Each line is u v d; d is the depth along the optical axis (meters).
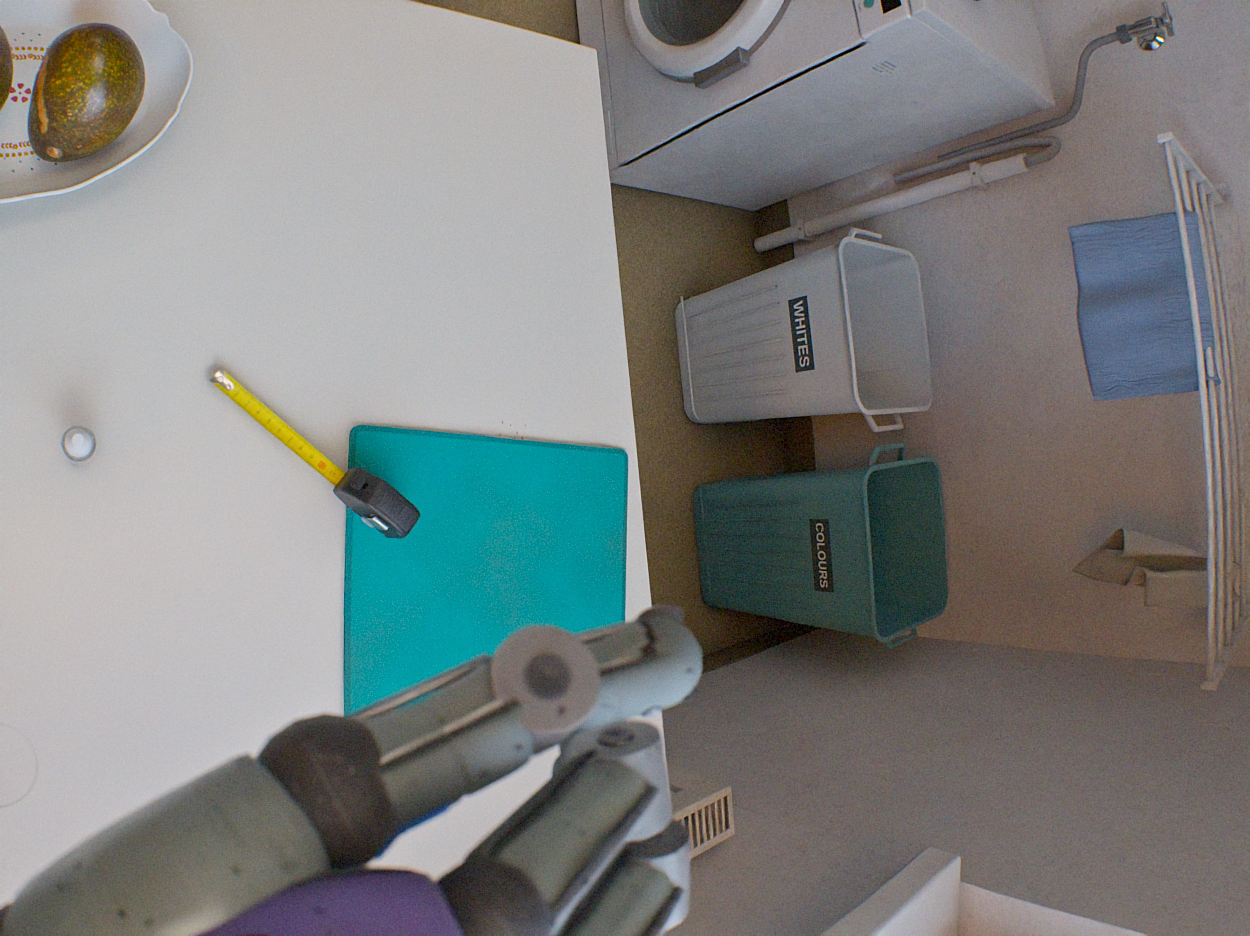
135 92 0.400
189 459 0.482
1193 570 1.080
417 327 0.595
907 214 1.668
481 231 0.634
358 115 0.565
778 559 1.595
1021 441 1.515
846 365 1.406
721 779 1.116
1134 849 0.729
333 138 0.552
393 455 0.574
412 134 0.595
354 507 0.537
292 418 0.530
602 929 0.106
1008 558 1.559
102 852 0.072
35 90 0.368
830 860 0.845
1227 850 0.674
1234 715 0.995
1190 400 1.232
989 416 1.568
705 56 1.271
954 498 1.652
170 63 0.448
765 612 1.648
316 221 0.543
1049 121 1.341
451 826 0.592
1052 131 1.373
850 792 1.016
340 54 0.554
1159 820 0.773
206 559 0.487
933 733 1.177
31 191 0.393
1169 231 0.905
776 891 0.795
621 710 0.115
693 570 1.797
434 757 0.096
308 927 0.072
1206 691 1.111
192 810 0.079
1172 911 0.605
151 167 0.465
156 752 0.454
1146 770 0.902
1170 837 0.731
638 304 1.722
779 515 1.582
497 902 0.082
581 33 1.613
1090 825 0.804
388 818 0.092
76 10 0.409
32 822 0.396
